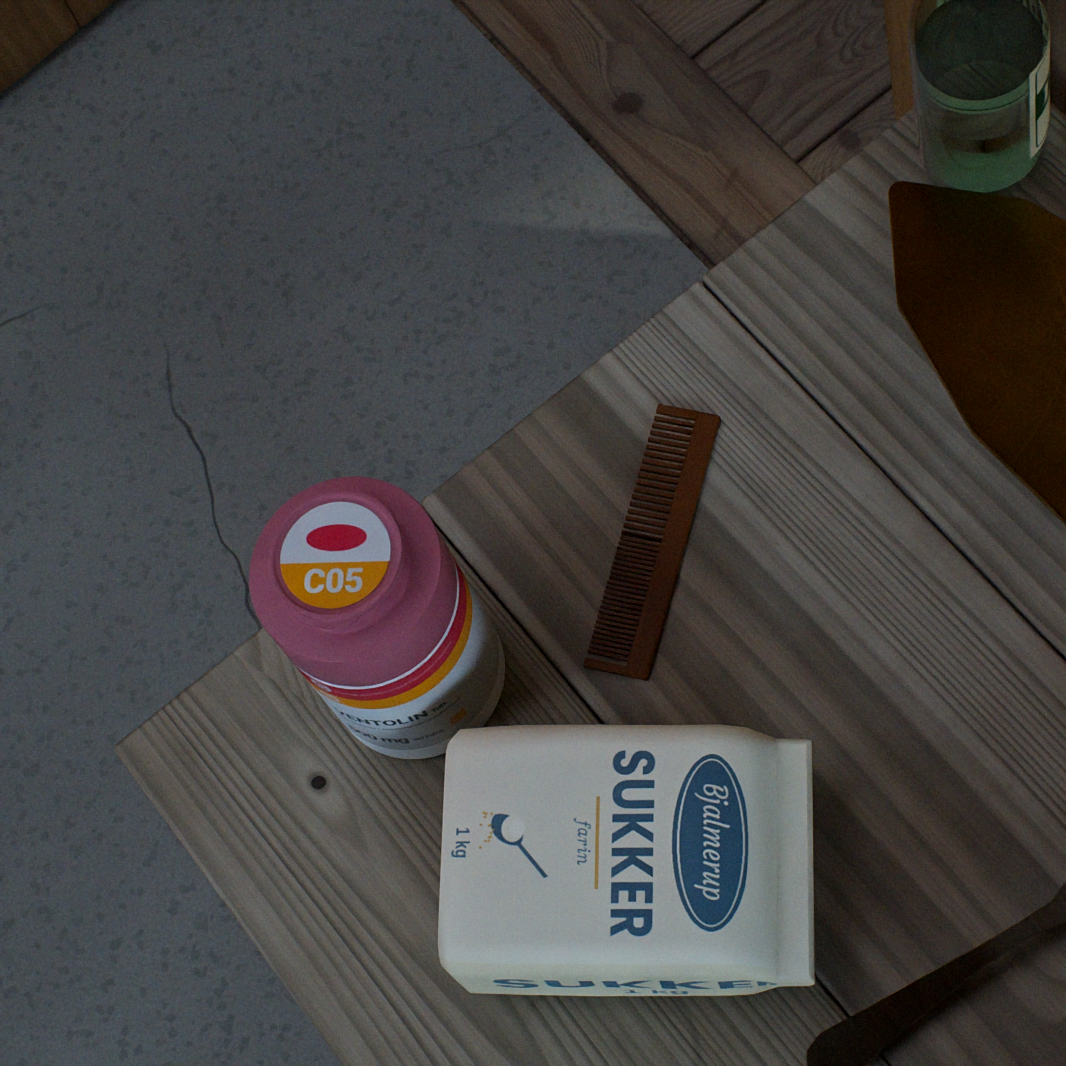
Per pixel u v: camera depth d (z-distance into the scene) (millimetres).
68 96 2274
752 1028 1039
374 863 1098
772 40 2153
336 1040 1071
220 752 1131
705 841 1000
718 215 2093
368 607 979
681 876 997
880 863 1055
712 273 1174
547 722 1106
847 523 1114
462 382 2087
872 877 1053
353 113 2208
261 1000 1921
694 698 1098
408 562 995
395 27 2234
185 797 1126
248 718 1135
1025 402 1096
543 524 1143
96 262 2202
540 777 1020
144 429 2129
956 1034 1022
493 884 1008
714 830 1001
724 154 2114
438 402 2085
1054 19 1167
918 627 1090
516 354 2087
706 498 1132
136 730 1144
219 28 2270
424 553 999
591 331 2082
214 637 2043
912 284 1128
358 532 993
